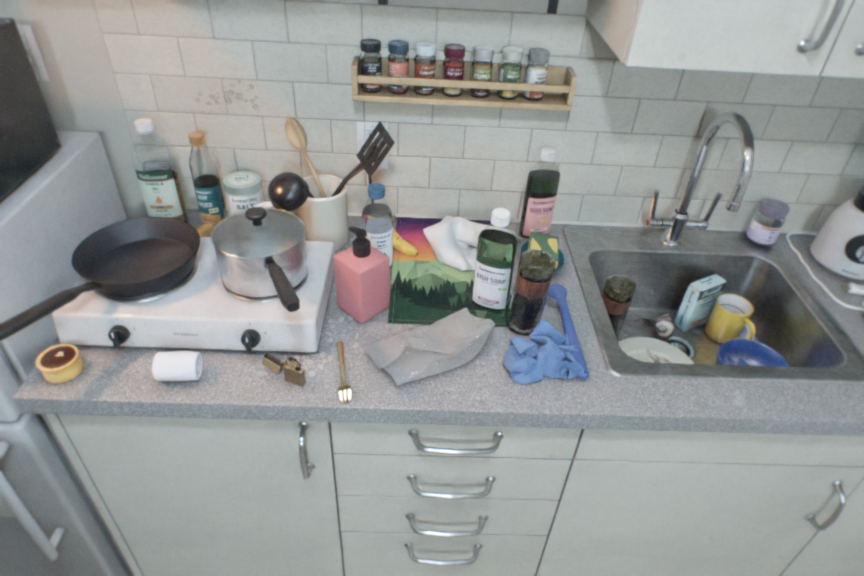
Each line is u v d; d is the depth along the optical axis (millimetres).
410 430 1089
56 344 1069
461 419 1011
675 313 1497
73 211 1202
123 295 1045
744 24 899
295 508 1253
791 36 910
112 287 1020
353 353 1090
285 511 1260
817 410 1038
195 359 994
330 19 1186
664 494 1229
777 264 1388
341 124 1324
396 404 1000
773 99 1295
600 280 1452
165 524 1289
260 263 1023
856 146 1366
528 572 1436
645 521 1294
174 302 1063
